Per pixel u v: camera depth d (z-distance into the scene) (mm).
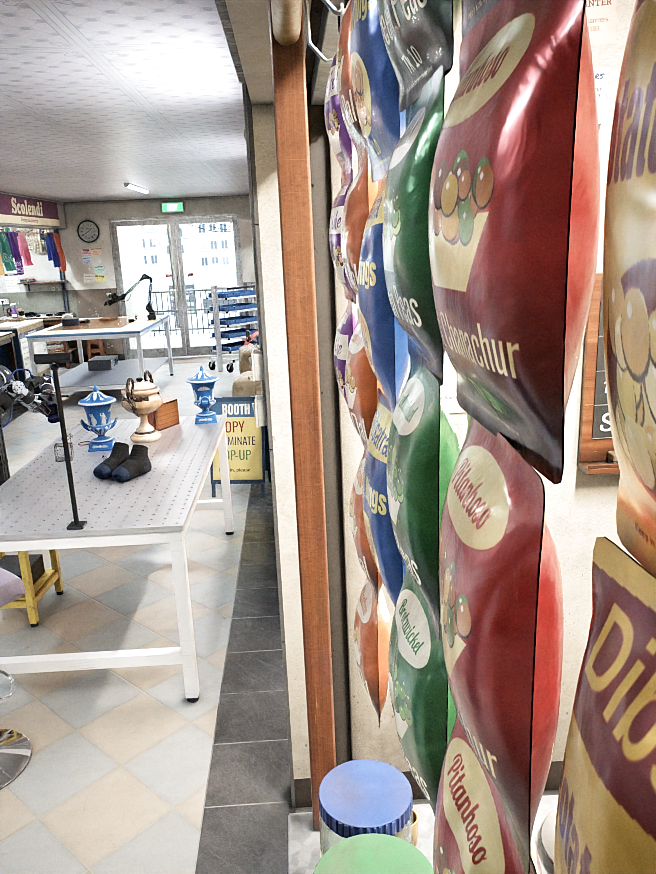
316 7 1154
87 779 2508
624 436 97
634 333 83
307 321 932
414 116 282
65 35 2486
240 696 2927
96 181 7899
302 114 867
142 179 7890
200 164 6653
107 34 2494
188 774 2510
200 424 4183
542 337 149
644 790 97
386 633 542
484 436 207
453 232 172
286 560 2110
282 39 822
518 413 165
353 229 465
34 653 3307
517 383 157
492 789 217
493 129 150
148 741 2686
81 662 2835
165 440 3870
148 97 3571
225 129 4673
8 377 3523
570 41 133
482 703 180
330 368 1962
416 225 252
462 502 199
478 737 186
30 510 2911
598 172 147
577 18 131
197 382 4101
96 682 3065
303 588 1032
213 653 3242
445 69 239
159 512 2827
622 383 91
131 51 2722
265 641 3321
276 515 2070
